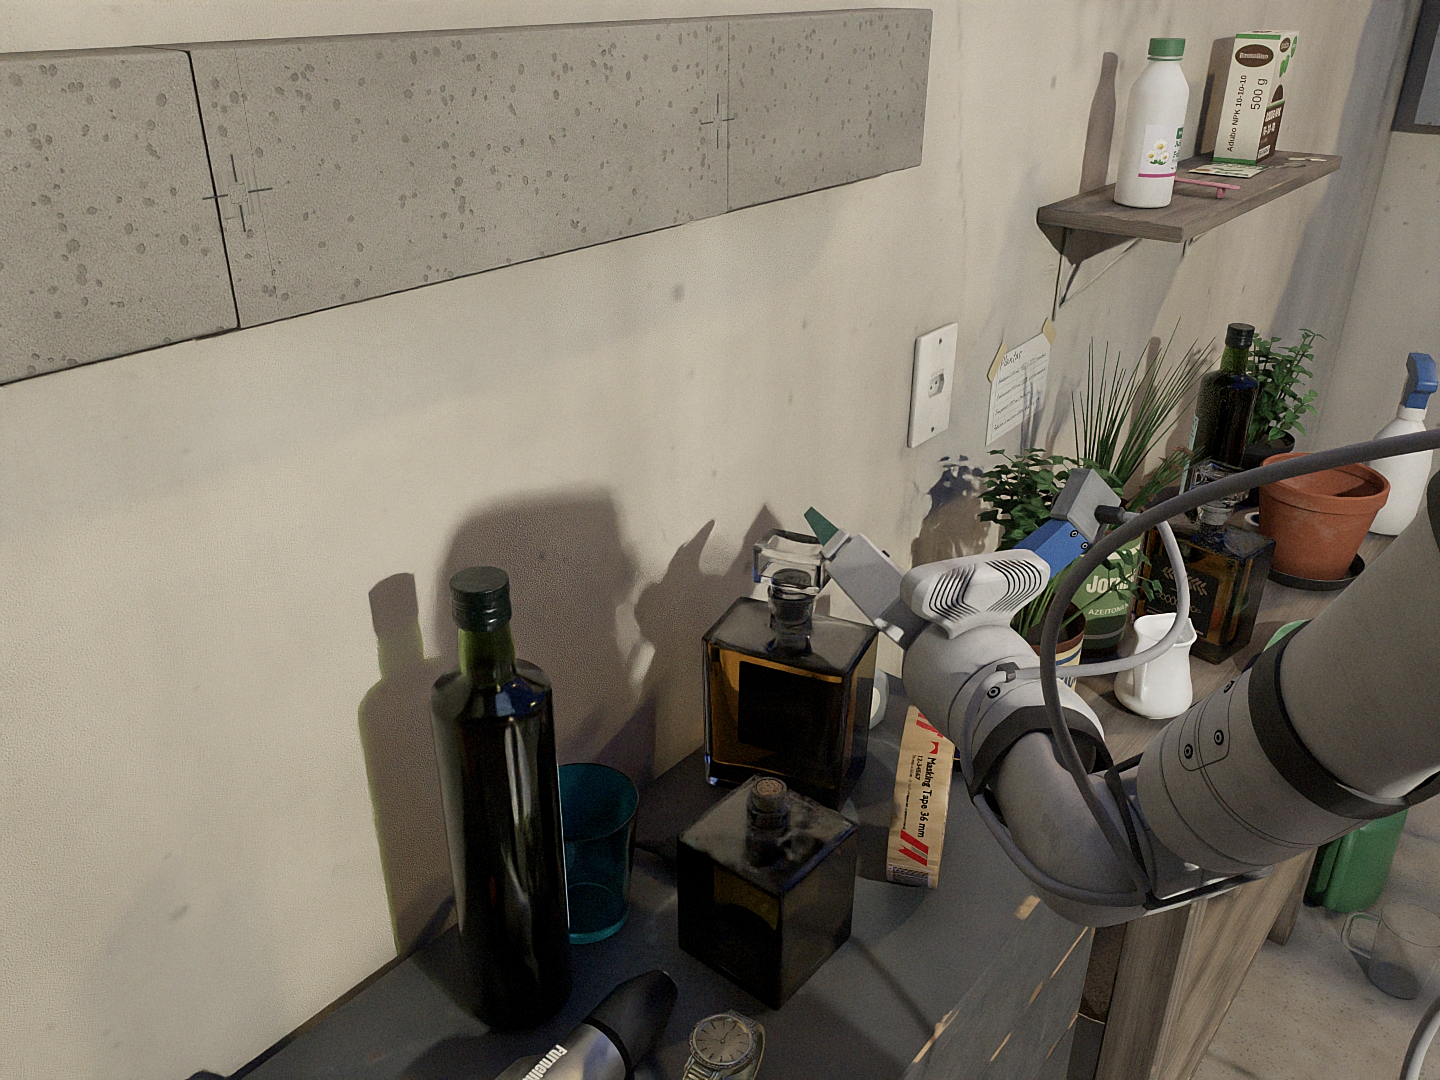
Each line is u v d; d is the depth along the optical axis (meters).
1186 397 1.921
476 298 0.709
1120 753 1.210
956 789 0.971
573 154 0.667
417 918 0.827
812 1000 0.774
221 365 0.593
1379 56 2.271
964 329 1.226
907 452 1.206
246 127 0.515
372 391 0.669
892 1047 0.740
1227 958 1.685
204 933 0.687
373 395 0.670
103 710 0.597
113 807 0.617
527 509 0.795
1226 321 1.975
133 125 0.478
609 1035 0.695
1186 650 1.226
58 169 0.461
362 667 0.722
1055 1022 1.036
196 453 0.596
